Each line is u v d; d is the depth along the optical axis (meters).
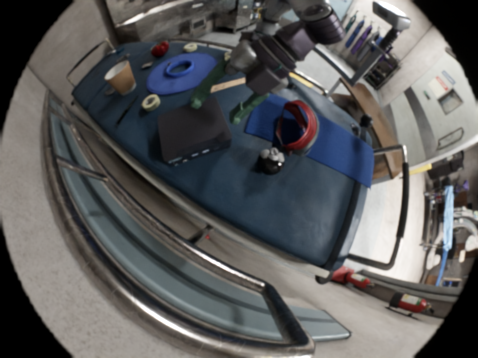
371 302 0.461
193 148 0.281
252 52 0.122
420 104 0.659
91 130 0.380
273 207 0.315
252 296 0.257
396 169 0.854
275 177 0.331
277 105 0.379
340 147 0.374
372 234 1.138
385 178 0.915
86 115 0.392
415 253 1.155
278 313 0.096
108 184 0.161
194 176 0.313
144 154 0.310
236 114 0.247
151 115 0.336
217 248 0.590
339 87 1.628
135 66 0.388
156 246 0.249
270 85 0.150
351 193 0.346
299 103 0.316
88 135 0.651
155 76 0.367
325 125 0.385
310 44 0.108
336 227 0.319
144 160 0.309
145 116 0.333
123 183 0.524
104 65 0.395
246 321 0.155
